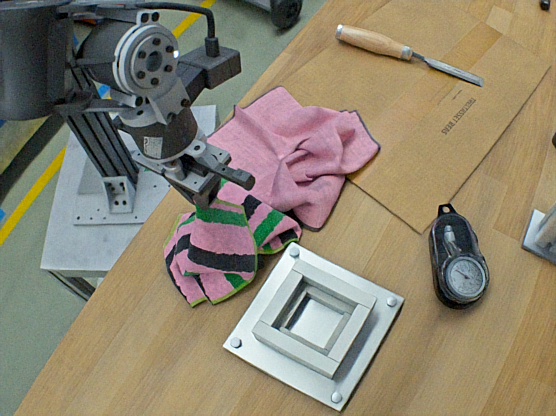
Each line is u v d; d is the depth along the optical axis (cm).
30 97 32.0
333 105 69.5
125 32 31.7
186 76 40.9
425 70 72.0
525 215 59.5
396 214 60.6
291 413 50.1
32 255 159.1
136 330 55.7
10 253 160.0
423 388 50.2
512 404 47.9
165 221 62.6
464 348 52.0
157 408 50.9
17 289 152.9
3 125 156.4
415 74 71.7
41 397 51.5
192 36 206.0
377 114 68.3
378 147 64.3
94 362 53.8
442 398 49.4
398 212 60.7
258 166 65.3
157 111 36.2
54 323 146.4
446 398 49.3
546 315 52.7
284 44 199.1
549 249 55.8
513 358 50.6
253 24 206.9
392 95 69.8
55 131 186.0
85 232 108.7
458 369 50.9
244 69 193.4
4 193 173.2
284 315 52.7
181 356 54.0
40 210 168.0
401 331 53.8
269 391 51.5
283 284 52.4
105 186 106.6
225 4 215.7
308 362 48.1
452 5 79.8
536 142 65.0
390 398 50.1
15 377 137.0
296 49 76.0
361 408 49.8
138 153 45.9
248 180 39.6
